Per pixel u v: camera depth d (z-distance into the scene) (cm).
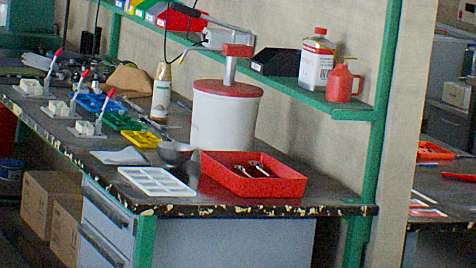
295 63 443.5
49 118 467.7
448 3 885.1
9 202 616.0
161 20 521.7
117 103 502.8
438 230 410.7
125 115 486.1
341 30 429.9
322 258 430.6
